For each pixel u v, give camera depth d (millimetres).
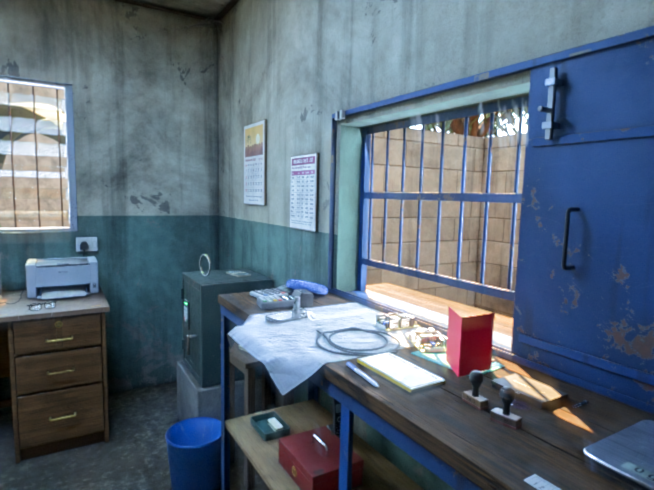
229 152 3027
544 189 1060
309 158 2042
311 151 2057
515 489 639
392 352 1180
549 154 1046
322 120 1963
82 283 2584
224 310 1779
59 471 2184
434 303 1755
